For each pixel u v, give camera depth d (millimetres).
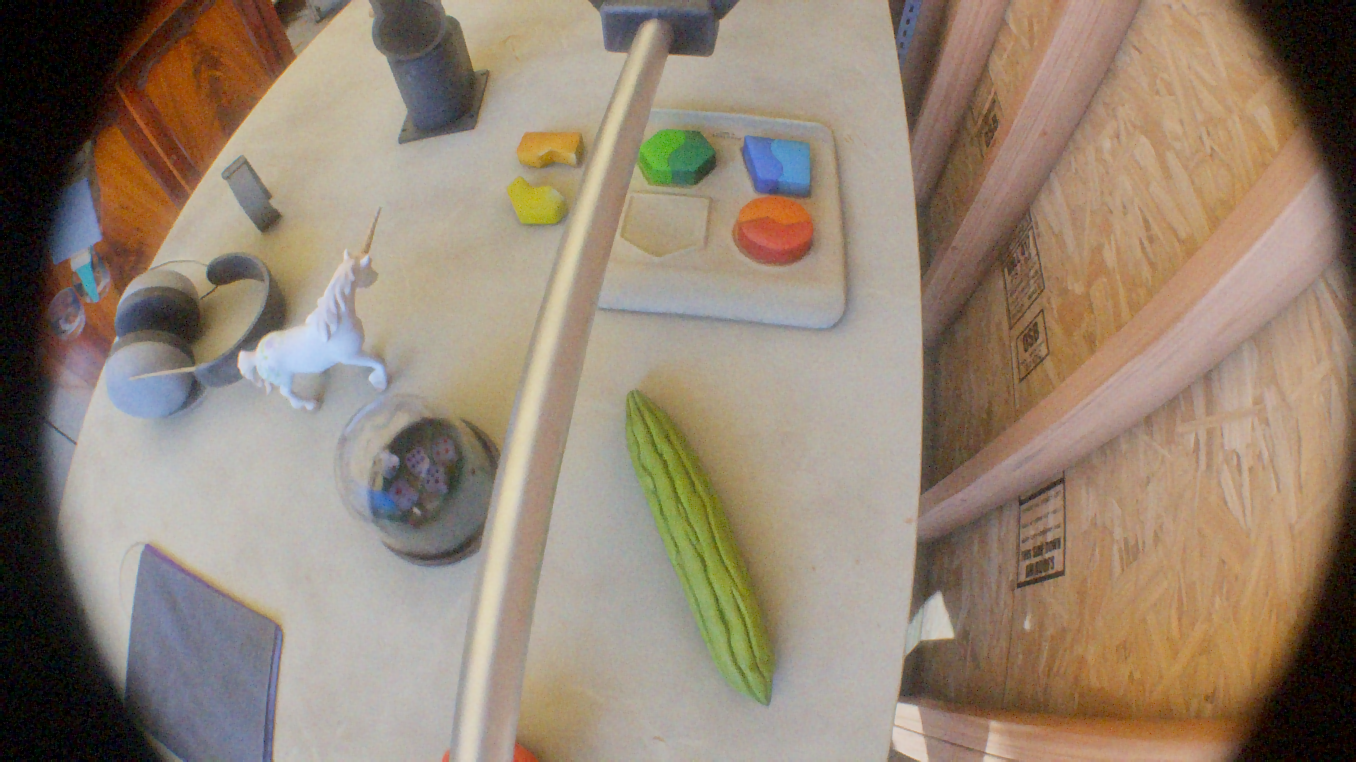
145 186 838
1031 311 747
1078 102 578
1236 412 317
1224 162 329
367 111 501
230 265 378
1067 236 649
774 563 323
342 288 290
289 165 472
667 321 390
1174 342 341
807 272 385
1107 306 545
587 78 507
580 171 450
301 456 343
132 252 838
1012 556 683
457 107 469
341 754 258
